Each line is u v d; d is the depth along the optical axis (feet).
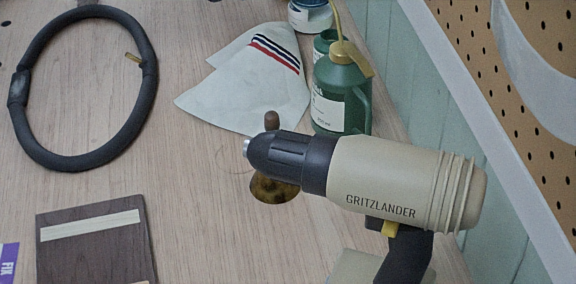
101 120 3.008
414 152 1.722
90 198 2.671
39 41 3.379
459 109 2.273
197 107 2.990
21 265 2.432
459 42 2.012
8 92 3.135
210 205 2.636
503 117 1.787
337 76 2.706
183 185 2.714
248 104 2.988
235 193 2.678
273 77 3.008
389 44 2.971
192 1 3.702
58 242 2.465
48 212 2.572
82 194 2.687
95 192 2.694
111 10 3.547
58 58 3.360
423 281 2.102
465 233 2.381
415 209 1.688
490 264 2.182
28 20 3.632
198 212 2.611
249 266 2.424
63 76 3.250
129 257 2.414
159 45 3.409
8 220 2.591
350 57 2.611
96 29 3.536
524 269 1.926
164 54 3.352
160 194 2.681
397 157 1.710
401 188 1.684
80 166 2.738
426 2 2.237
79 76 3.246
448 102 2.385
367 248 2.470
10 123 3.010
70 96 3.137
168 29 3.511
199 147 2.869
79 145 2.894
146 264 2.391
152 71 3.150
